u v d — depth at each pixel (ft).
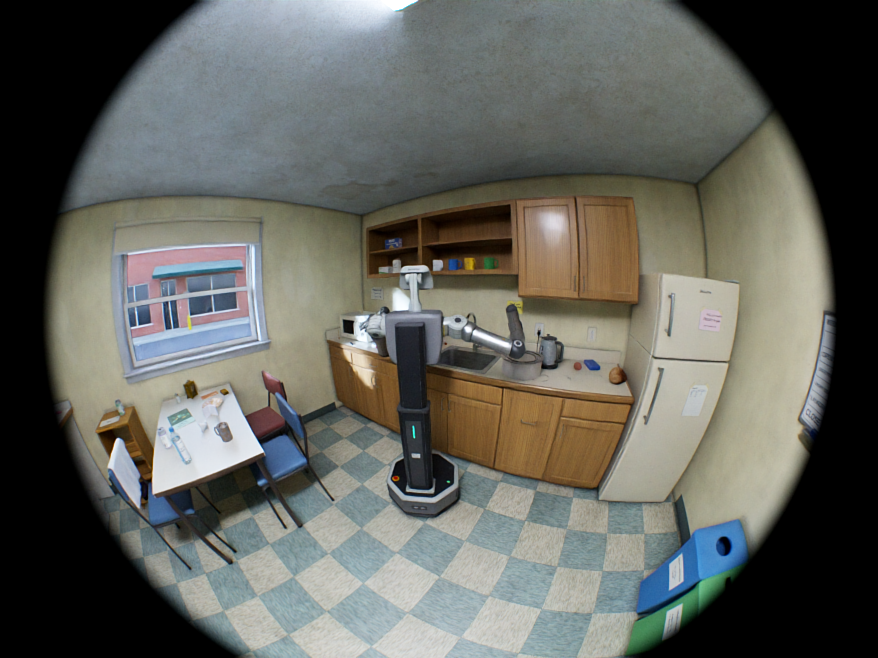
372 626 1.012
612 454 3.320
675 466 2.266
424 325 3.632
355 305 9.087
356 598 1.557
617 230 3.563
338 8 0.575
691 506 1.436
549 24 0.776
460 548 2.906
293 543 2.405
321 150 3.555
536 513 3.546
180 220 2.907
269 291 5.907
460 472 5.229
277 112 2.001
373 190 6.290
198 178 2.614
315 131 2.855
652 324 2.940
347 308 8.743
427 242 6.521
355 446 6.174
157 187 1.822
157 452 1.280
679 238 3.334
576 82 1.614
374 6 0.666
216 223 3.975
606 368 4.533
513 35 1.087
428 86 2.167
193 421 2.574
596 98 1.785
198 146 1.713
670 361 2.522
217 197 3.846
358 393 7.385
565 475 3.941
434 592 1.885
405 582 2.082
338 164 4.321
